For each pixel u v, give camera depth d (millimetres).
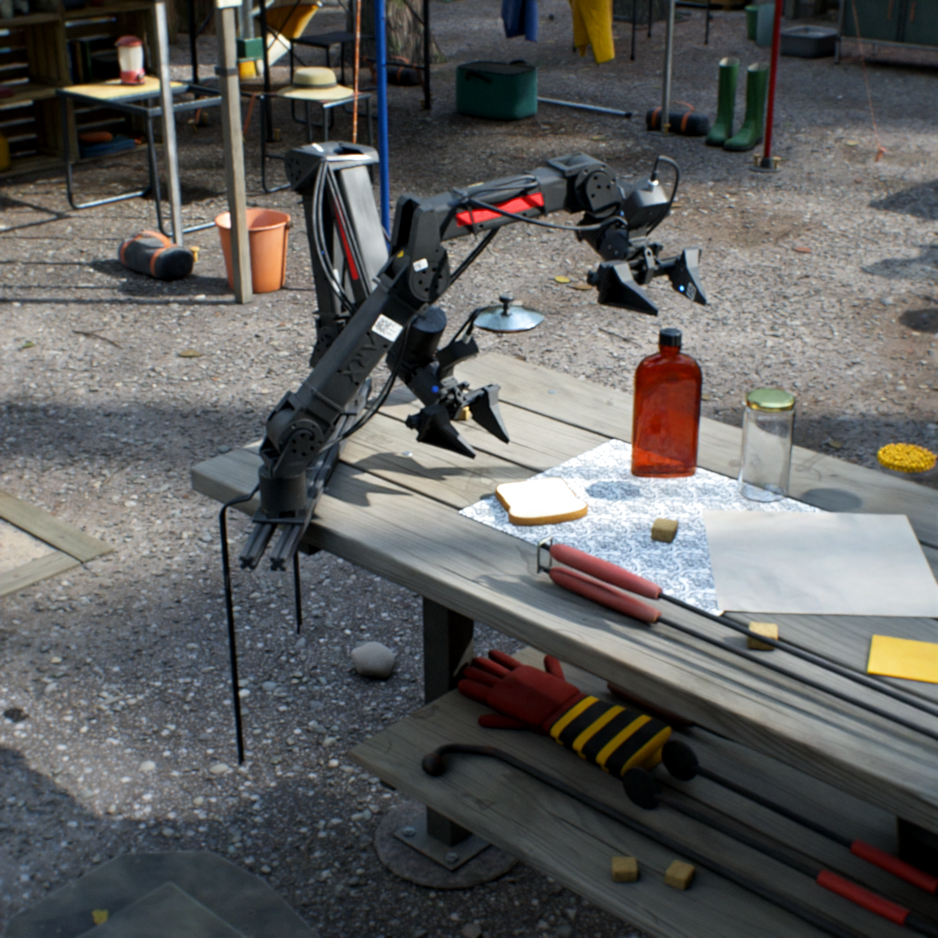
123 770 2789
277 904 2261
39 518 3721
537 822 2127
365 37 7814
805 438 4169
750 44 10164
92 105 7457
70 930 2212
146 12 7210
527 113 7988
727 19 11191
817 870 1974
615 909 1979
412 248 1906
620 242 1979
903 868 1973
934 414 4319
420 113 8166
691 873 2001
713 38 10402
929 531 2009
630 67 9395
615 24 10851
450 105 8350
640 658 1725
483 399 2152
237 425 4262
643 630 1781
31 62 7111
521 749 2286
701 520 2037
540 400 2433
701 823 2123
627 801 2169
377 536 2003
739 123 7891
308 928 2214
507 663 2416
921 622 1795
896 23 9124
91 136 7254
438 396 2110
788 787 2197
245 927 2216
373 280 1968
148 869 2334
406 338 2111
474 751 2265
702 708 1656
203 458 4062
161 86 5389
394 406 2413
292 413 1947
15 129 7189
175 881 2309
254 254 5256
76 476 3959
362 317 1952
